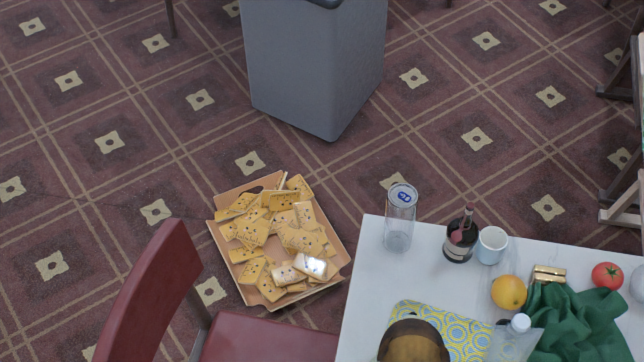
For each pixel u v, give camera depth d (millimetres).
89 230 2400
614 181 2416
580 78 2790
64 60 2840
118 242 2374
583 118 2676
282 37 2313
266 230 2321
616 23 2963
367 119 2672
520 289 1360
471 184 2507
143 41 2900
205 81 2778
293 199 2395
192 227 2407
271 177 2478
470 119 2673
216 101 2721
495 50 2875
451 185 2504
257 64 2482
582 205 2458
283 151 2587
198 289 2277
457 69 2816
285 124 2658
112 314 1312
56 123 2659
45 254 2348
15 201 2465
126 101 2720
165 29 2940
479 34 2926
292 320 2218
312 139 2618
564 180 2517
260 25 2327
